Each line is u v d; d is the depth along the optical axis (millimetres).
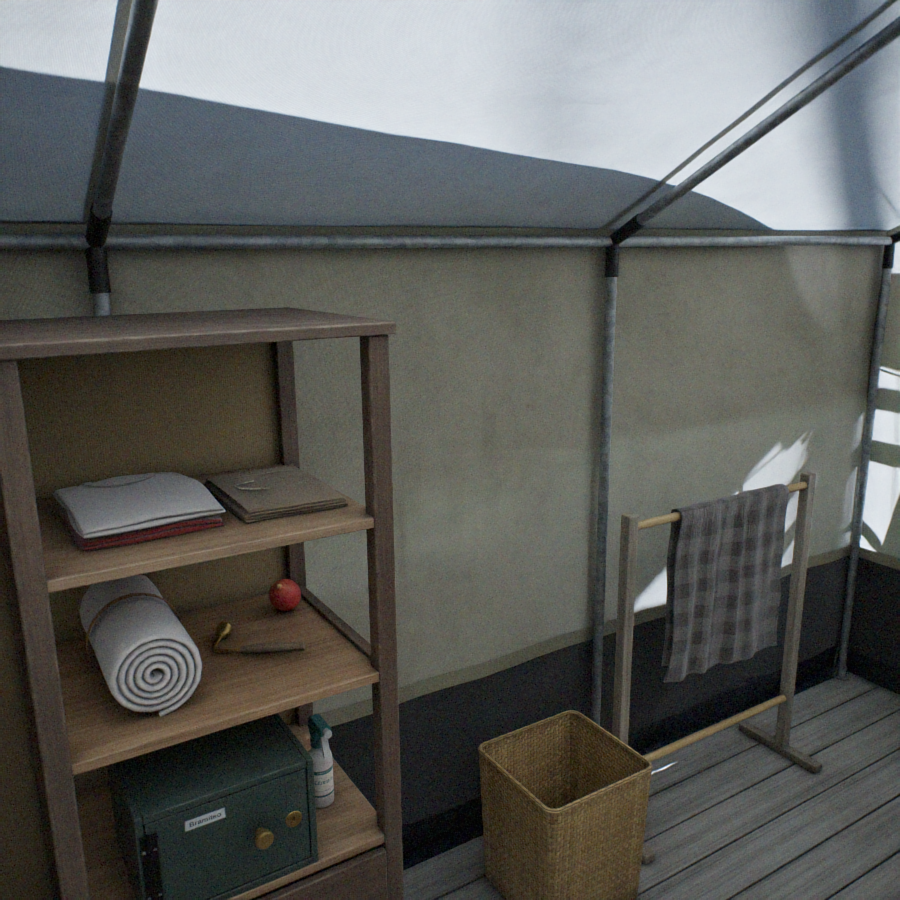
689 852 2447
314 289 1923
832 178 2392
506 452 2324
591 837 2099
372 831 1649
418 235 1989
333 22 1252
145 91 1306
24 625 1199
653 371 2562
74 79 1239
